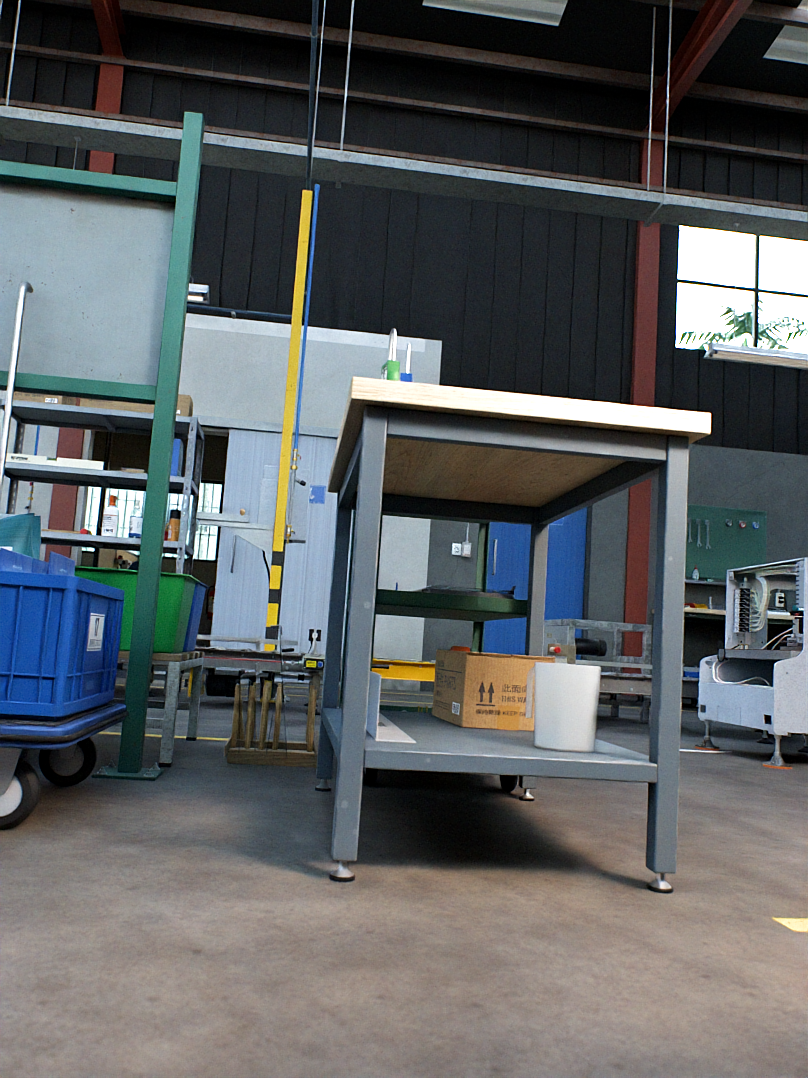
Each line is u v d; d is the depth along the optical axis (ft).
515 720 6.158
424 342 25.976
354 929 3.670
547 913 4.085
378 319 26.011
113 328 7.658
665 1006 3.066
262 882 4.285
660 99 27.084
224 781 7.184
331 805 6.439
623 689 15.191
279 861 4.712
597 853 5.429
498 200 22.780
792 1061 2.698
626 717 19.149
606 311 26.946
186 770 7.628
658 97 27.151
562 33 25.516
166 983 2.975
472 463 5.956
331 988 3.027
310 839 5.286
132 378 7.633
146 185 7.678
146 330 7.692
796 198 28.181
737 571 13.288
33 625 5.155
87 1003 2.775
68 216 7.713
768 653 11.786
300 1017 2.777
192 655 8.815
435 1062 2.535
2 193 7.662
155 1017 2.707
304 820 5.835
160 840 5.007
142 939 3.383
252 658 14.462
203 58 26.194
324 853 4.959
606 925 3.961
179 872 4.364
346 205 26.264
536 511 7.486
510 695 6.172
